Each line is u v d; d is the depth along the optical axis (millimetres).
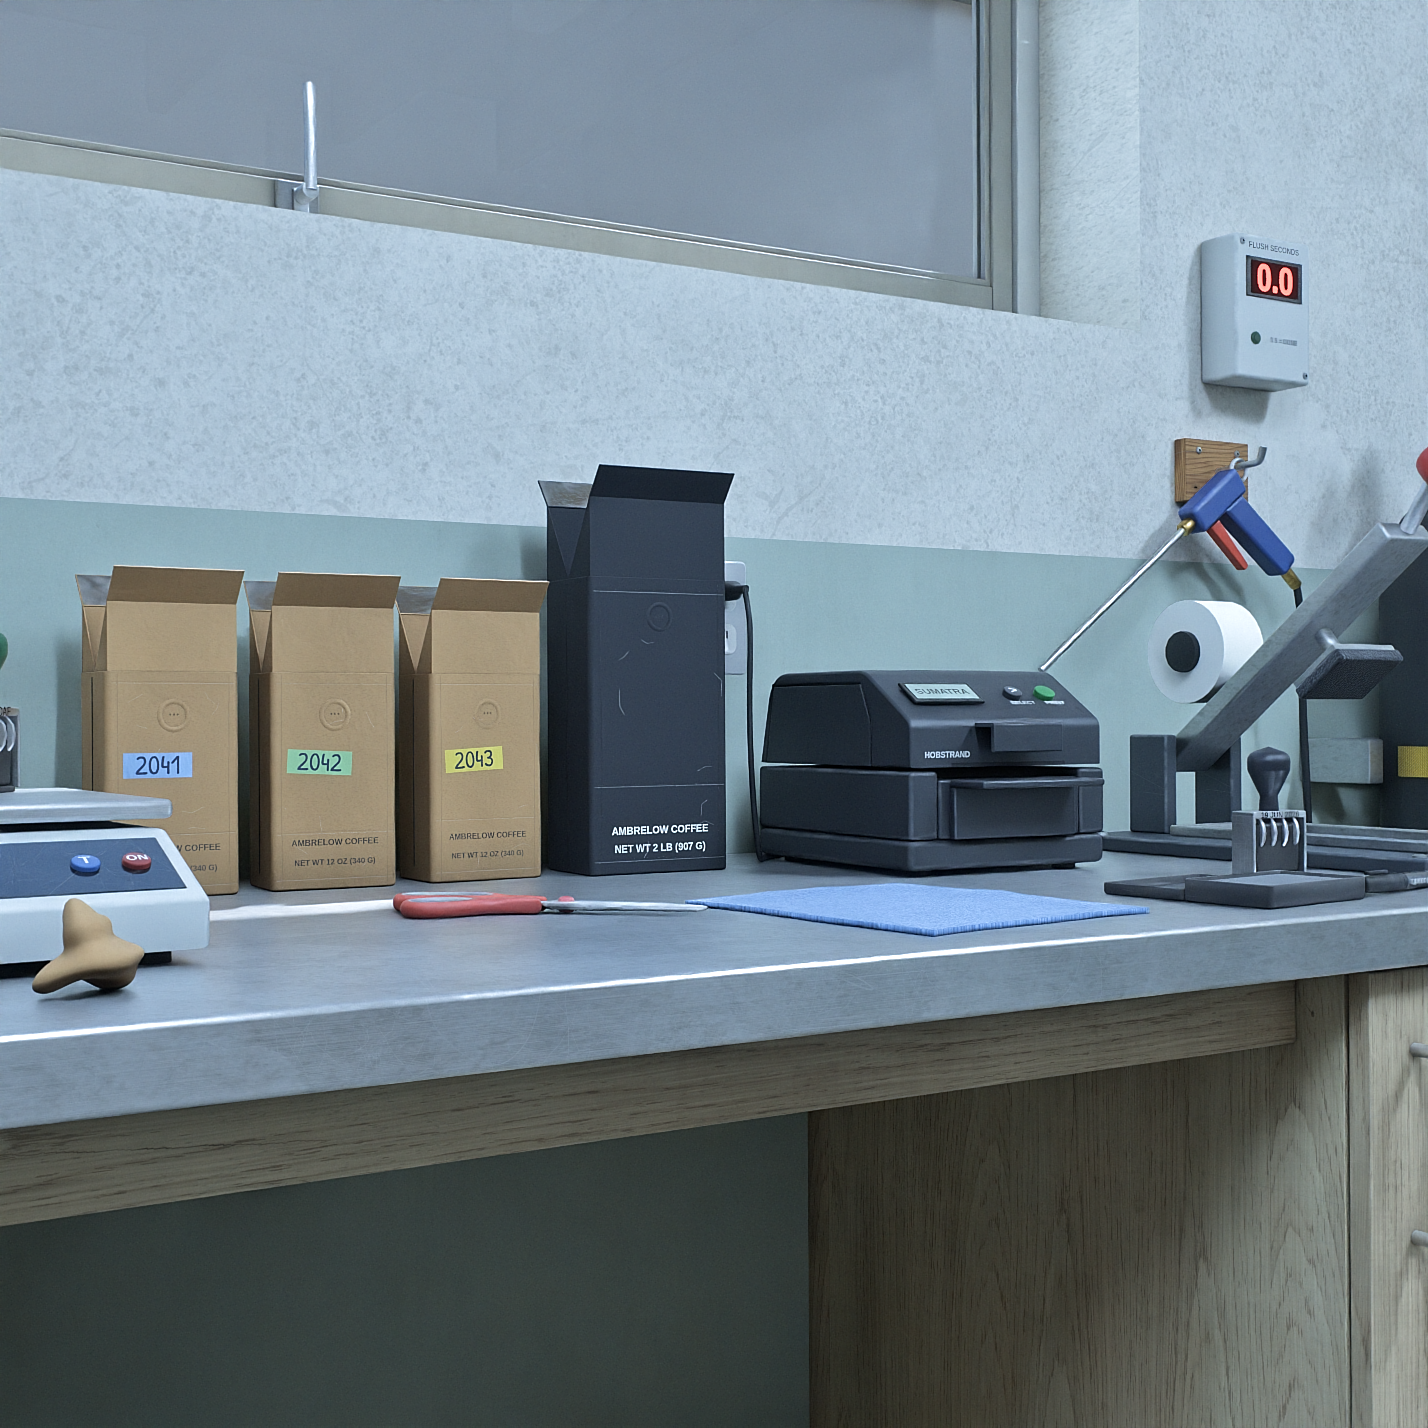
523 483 1655
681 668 1562
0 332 1423
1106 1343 1467
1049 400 1982
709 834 1575
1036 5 2184
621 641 1534
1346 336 2229
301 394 1548
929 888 1360
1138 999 1225
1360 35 2243
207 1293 1505
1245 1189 1345
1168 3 2075
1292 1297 1310
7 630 1425
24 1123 780
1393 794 2125
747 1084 1064
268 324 1533
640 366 1718
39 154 1599
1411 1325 1276
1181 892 1296
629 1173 1710
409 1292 1596
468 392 1627
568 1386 1676
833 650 1832
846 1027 1002
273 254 1536
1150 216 2060
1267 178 2158
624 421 1709
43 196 1440
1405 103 2287
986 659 1935
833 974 998
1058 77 2161
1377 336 2259
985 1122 1589
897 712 1504
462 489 1624
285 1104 921
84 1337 1454
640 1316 1716
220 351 1512
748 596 1659
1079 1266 1492
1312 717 2197
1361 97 2244
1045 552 1978
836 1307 1775
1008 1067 1166
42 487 1439
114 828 1053
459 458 1623
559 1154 1672
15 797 1096
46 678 1440
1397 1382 1268
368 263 1579
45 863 985
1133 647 2045
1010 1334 1563
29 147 1594
